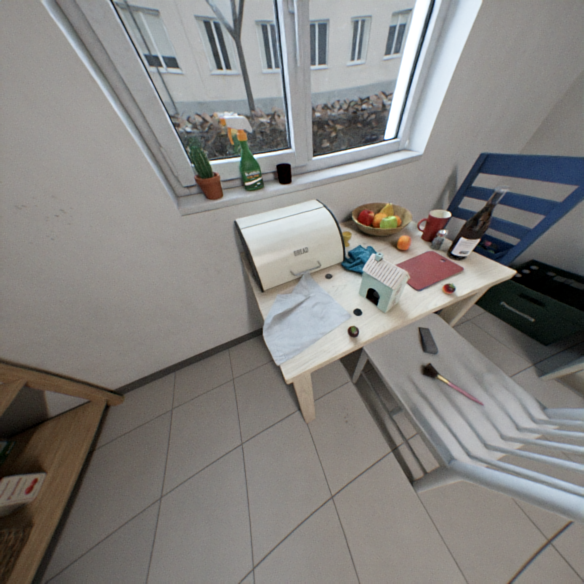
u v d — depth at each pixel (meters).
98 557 0.869
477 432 0.654
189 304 1.022
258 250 0.688
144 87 0.618
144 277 0.845
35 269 0.707
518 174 0.969
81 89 0.530
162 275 0.869
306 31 0.699
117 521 0.913
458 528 0.840
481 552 0.813
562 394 1.131
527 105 1.149
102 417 1.165
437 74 0.912
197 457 1.002
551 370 1.208
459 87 0.916
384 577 0.779
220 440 1.036
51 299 0.777
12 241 0.650
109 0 0.562
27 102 0.523
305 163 0.912
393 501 0.875
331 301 0.684
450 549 0.813
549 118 1.257
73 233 0.678
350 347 0.562
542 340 1.301
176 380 1.260
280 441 1.013
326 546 0.816
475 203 1.542
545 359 1.250
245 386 1.202
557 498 0.384
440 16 0.846
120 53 0.580
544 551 0.826
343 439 1.005
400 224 0.961
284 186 0.848
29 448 1.014
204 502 0.908
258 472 0.947
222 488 0.927
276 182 0.889
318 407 1.102
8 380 0.852
